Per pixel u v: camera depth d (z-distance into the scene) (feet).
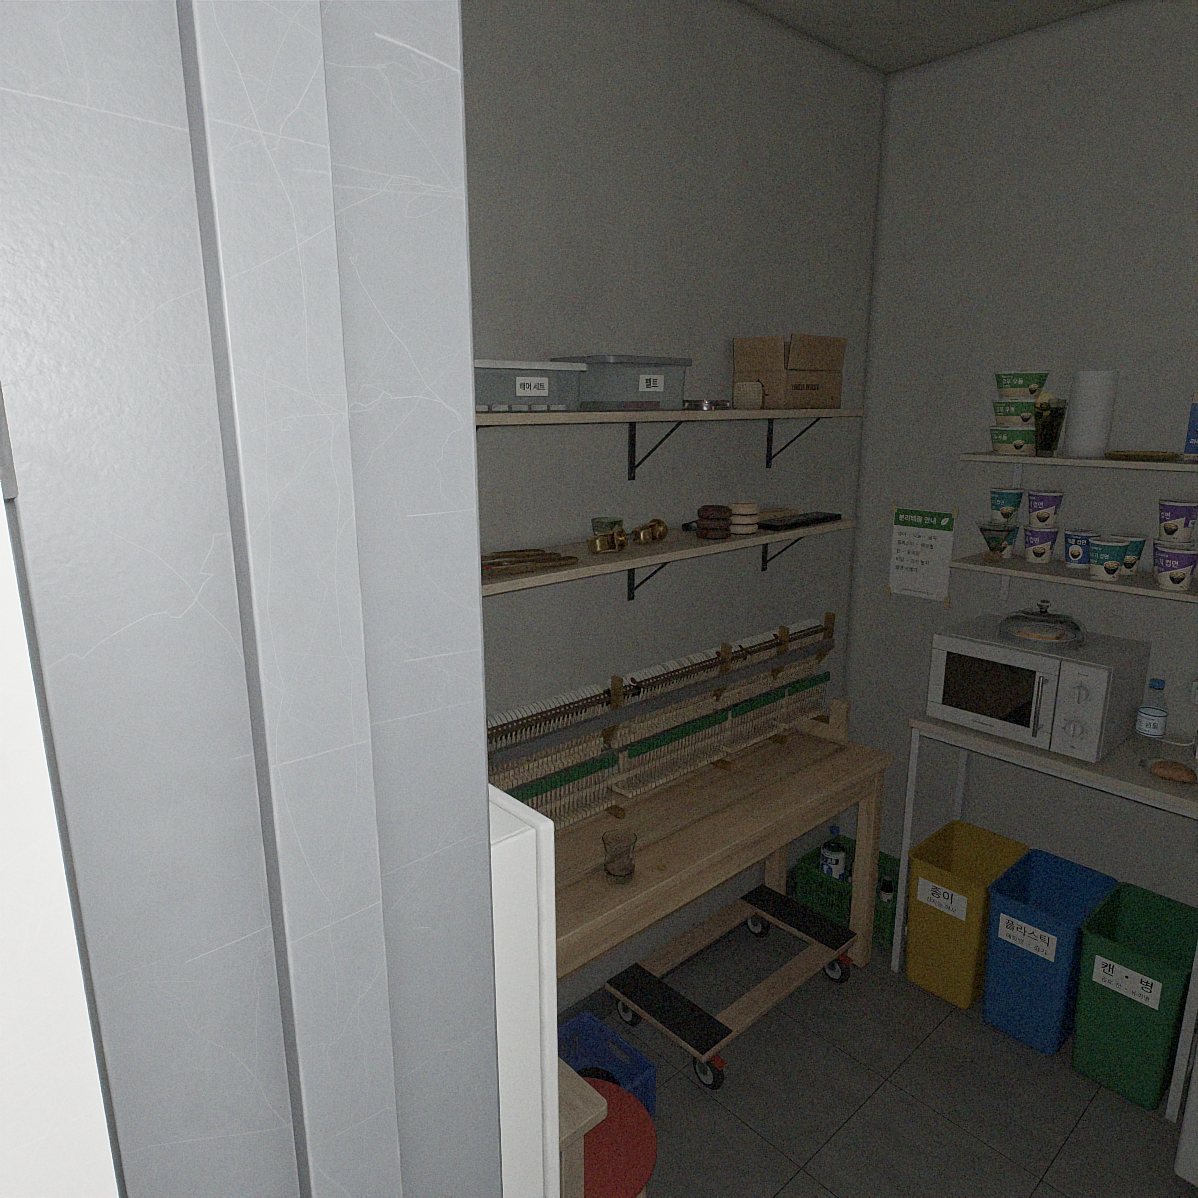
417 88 0.747
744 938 9.313
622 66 6.389
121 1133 0.725
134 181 0.614
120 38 0.594
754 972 8.758
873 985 8.559
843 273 8.789
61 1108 0.536
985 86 8.018
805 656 8.021
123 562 0.651
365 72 0.714
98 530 0.636
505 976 1.369
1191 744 7.387
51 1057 0.527
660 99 6.699
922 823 9.740
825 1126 6.895
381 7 0.714
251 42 0.615
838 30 7.660
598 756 6.596
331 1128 0.825
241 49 0.612
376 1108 0.859
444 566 0.851
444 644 0.866
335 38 0.692
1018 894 8.318
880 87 8.679
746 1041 7.813
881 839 10.195
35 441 0.600
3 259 0.570
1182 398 7.220
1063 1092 7.229
